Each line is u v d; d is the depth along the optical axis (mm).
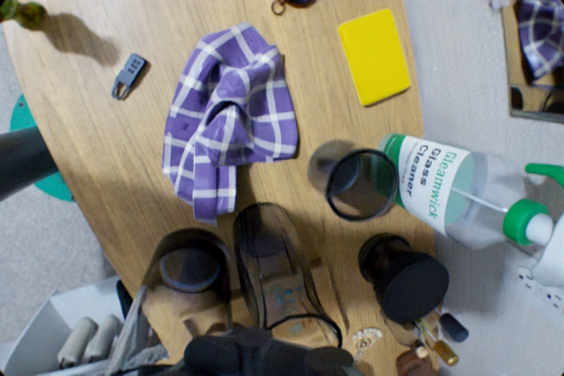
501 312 360
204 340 114
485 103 290
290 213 389
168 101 316
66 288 1308
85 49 282
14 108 990
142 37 291
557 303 255
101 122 309
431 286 350
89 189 328
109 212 341
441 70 337
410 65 356
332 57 335
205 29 301
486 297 386
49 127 298
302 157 367
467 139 335
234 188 325
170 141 322
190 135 330
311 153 368
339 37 330
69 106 296
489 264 362
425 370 502
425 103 391
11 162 624
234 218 375
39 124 295
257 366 104
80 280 1309
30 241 1204
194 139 314
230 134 292
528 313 309
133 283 377
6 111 1023
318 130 360
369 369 526
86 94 296
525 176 269
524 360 329
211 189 313
